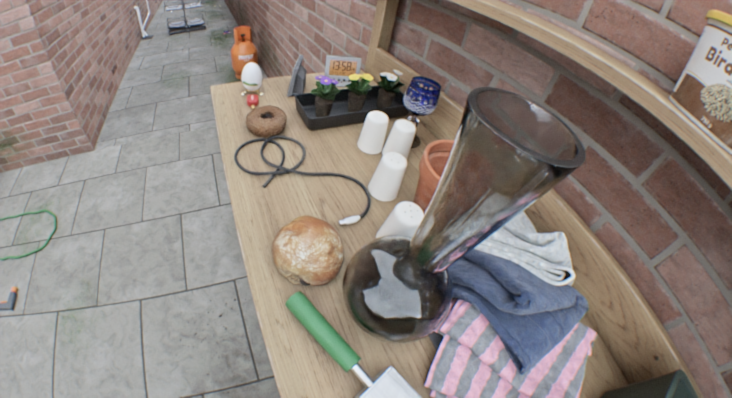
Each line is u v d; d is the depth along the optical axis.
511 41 0.419
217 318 1.041
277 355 0.281
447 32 0.566
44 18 1.174
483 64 0.498
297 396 0.248
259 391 0.840
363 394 0.231
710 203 0.133
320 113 0.616
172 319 1.017
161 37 3.660
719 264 0.111
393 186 0.436
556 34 0.233
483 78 0.506
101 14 2.101
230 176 0.491
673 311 0.168
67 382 0.737
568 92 0.337
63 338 0.867
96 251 1.208
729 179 0.076
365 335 0.300
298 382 0.259
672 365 0.126
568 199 0.365
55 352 0.813
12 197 1.391
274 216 0.431
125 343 0.911
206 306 1.075
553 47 0.242
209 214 1.436
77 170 1.617
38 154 1.594
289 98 0.700
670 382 0.096
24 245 1.159
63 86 1.409
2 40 1.032
